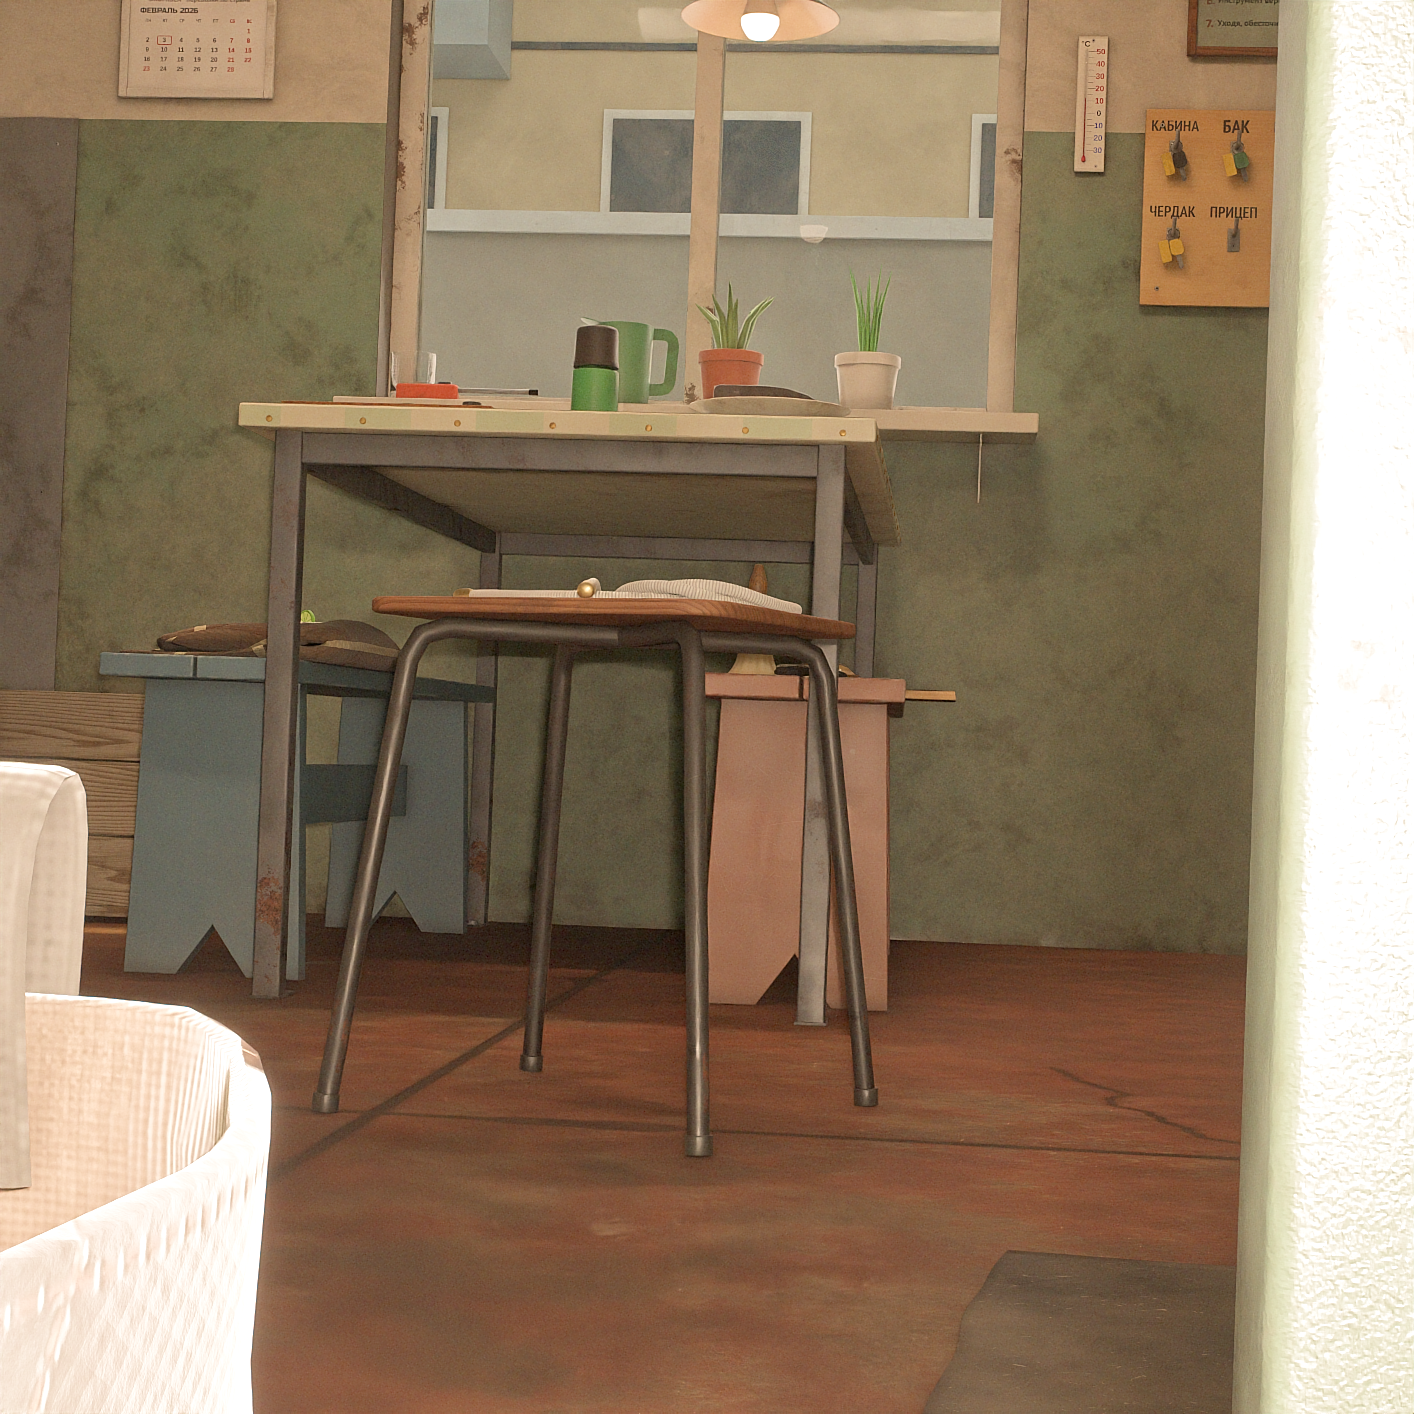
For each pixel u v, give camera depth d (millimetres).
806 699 3172
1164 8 4542
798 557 4470
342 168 4687
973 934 4537
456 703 4306
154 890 3396
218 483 4696
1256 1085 218
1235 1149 2183
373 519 4665
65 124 4736
